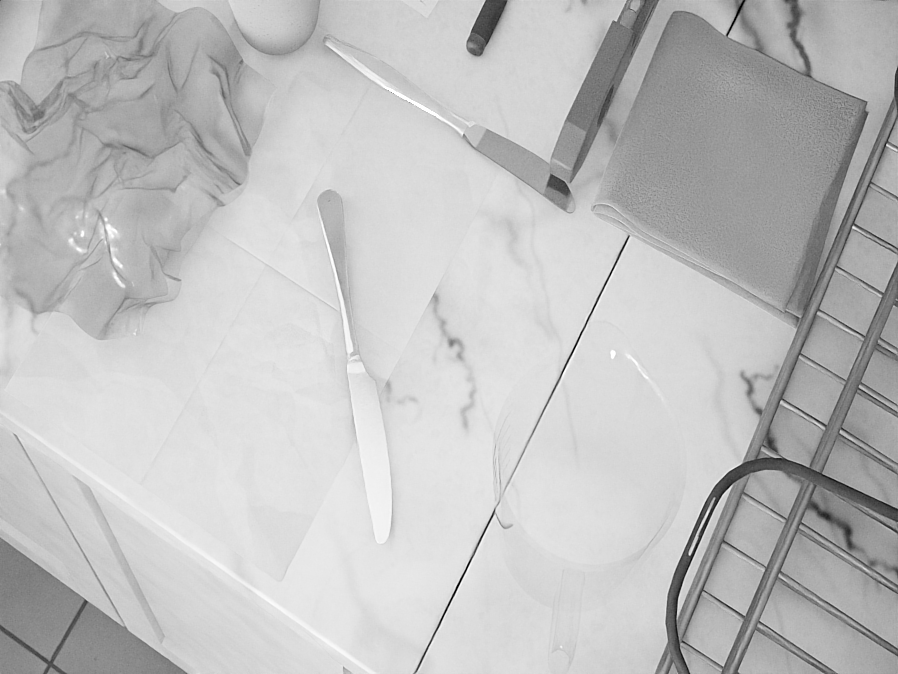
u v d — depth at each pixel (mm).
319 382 968
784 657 914
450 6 1066
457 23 1061
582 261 1001
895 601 927
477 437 958
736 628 920
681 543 937
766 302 991
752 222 1006
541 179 1016
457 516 940
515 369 974
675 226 1002
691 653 914
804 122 1032
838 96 1039
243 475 947
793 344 976
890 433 964
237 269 994
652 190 1008
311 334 979
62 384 965
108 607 1695
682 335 984
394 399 966
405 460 952
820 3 1072
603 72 1003
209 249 999
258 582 924
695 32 1047
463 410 964
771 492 949
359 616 918
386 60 1050
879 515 924
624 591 926
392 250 1001
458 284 994
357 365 966
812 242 1002
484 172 1022
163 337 977
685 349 981
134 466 947
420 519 939
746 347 982
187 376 968
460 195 1015
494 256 1001
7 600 1856
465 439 957
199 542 932
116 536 1388
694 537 886
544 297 992
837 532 941
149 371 969
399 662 909
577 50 1055
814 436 962
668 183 1013
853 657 915
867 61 1057
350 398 965
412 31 1058
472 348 978
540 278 996
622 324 986
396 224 1007
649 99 1029
